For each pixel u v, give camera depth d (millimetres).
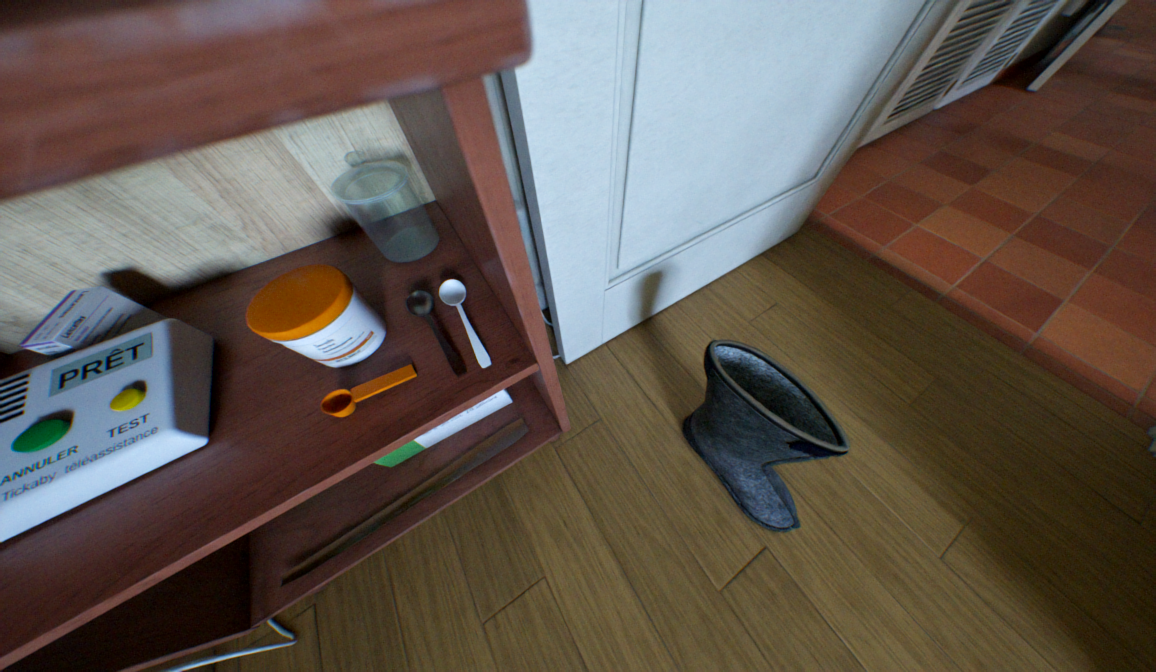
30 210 271
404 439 271
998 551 518
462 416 516
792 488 584
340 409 277
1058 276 855
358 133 361
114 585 212
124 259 328
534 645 474
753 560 524
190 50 60
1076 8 1394
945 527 540
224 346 326
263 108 71
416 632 486
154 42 58
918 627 469
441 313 342
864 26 449
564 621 489
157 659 317
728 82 387
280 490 245
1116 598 477
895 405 666
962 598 486
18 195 62
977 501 560
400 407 282
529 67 255
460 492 494
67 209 283
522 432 540
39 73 53
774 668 451
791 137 561
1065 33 1704
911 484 580
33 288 305
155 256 340
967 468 592
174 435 244
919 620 474
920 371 708
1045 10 1335
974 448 611
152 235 327
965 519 545
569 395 704
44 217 278
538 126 294
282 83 70
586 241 454
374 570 532
